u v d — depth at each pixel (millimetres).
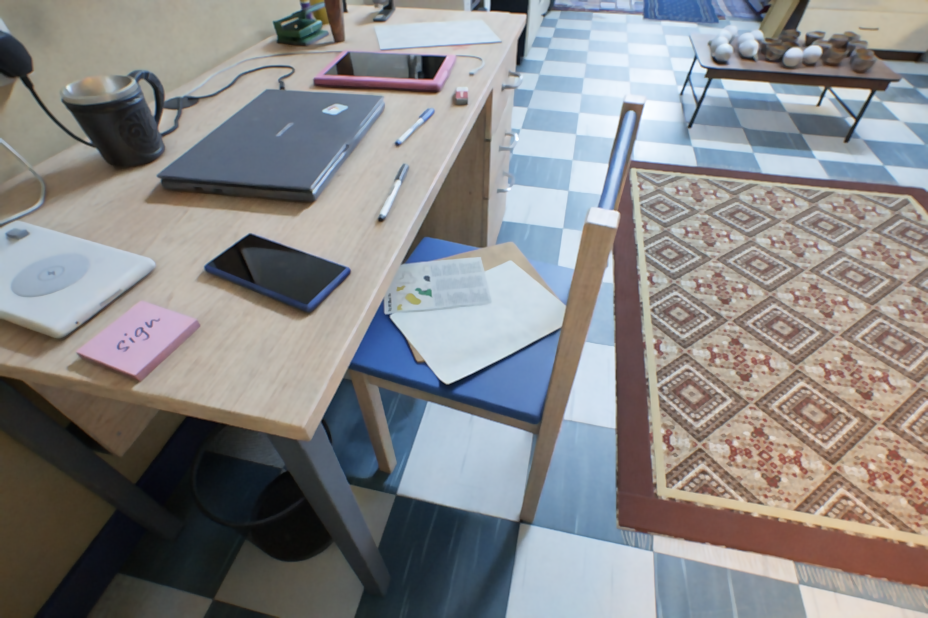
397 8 1368
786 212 1945
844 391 1308
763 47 2379
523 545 1027
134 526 1012
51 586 859
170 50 919
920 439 1203
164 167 695
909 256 1737
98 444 789
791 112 2681
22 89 686
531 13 3028
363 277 517
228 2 1045
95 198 634
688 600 950
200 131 782
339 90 909
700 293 1593
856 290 1604
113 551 968
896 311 1532
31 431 687
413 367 807
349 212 607
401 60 982
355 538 694
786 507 1080
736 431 1220
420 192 641
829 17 3193
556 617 930
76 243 533
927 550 1013
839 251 1758
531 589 965
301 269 510
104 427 744
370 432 1008
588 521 1062
